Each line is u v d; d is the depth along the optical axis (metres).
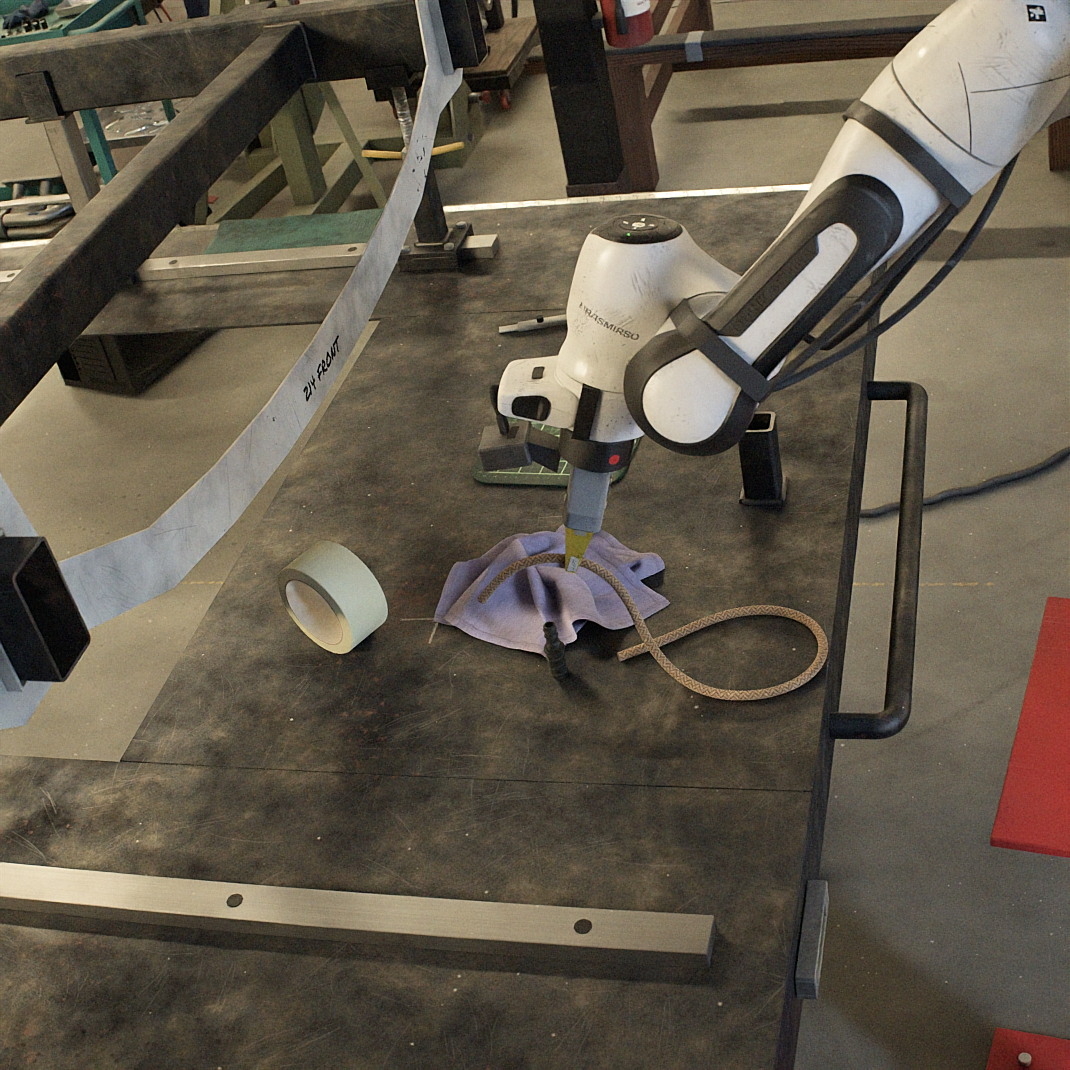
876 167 1.047
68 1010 1.231
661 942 1.166
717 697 1.395
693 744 1.358
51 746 3.026
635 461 1.730
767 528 1.589
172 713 1.517
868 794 2.553
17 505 1.138
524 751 1.389
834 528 1.570
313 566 1.496
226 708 1.509
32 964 1.278
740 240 2.121
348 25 2.026
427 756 1.405
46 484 3.858
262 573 1.682
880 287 1.072
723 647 1.454
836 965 2.289
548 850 1.288
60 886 1.322
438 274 2.198
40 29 4.404
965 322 3.701
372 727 1.450
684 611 1.507
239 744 1.463
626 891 1.237
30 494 3.833
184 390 4.124
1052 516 3.050
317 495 1.788
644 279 1.188
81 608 1.220
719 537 1.591
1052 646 1.508
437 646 1.530
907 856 2.432
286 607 1.559
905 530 1.623
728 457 1.704
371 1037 1.163
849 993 2.244
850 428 1.708
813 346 1.088
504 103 5.331
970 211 4.163
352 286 1.745
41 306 1.479
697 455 1.166
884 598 2.944
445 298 2.133
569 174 4.340
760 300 1.083
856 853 2.457
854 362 1.817
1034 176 4.273
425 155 1.969
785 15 5.700
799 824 1.262
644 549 1.597
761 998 1.131
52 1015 1.230
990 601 2.882
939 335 3.673
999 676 2.718
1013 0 0.990
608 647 1.484
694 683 1.404
